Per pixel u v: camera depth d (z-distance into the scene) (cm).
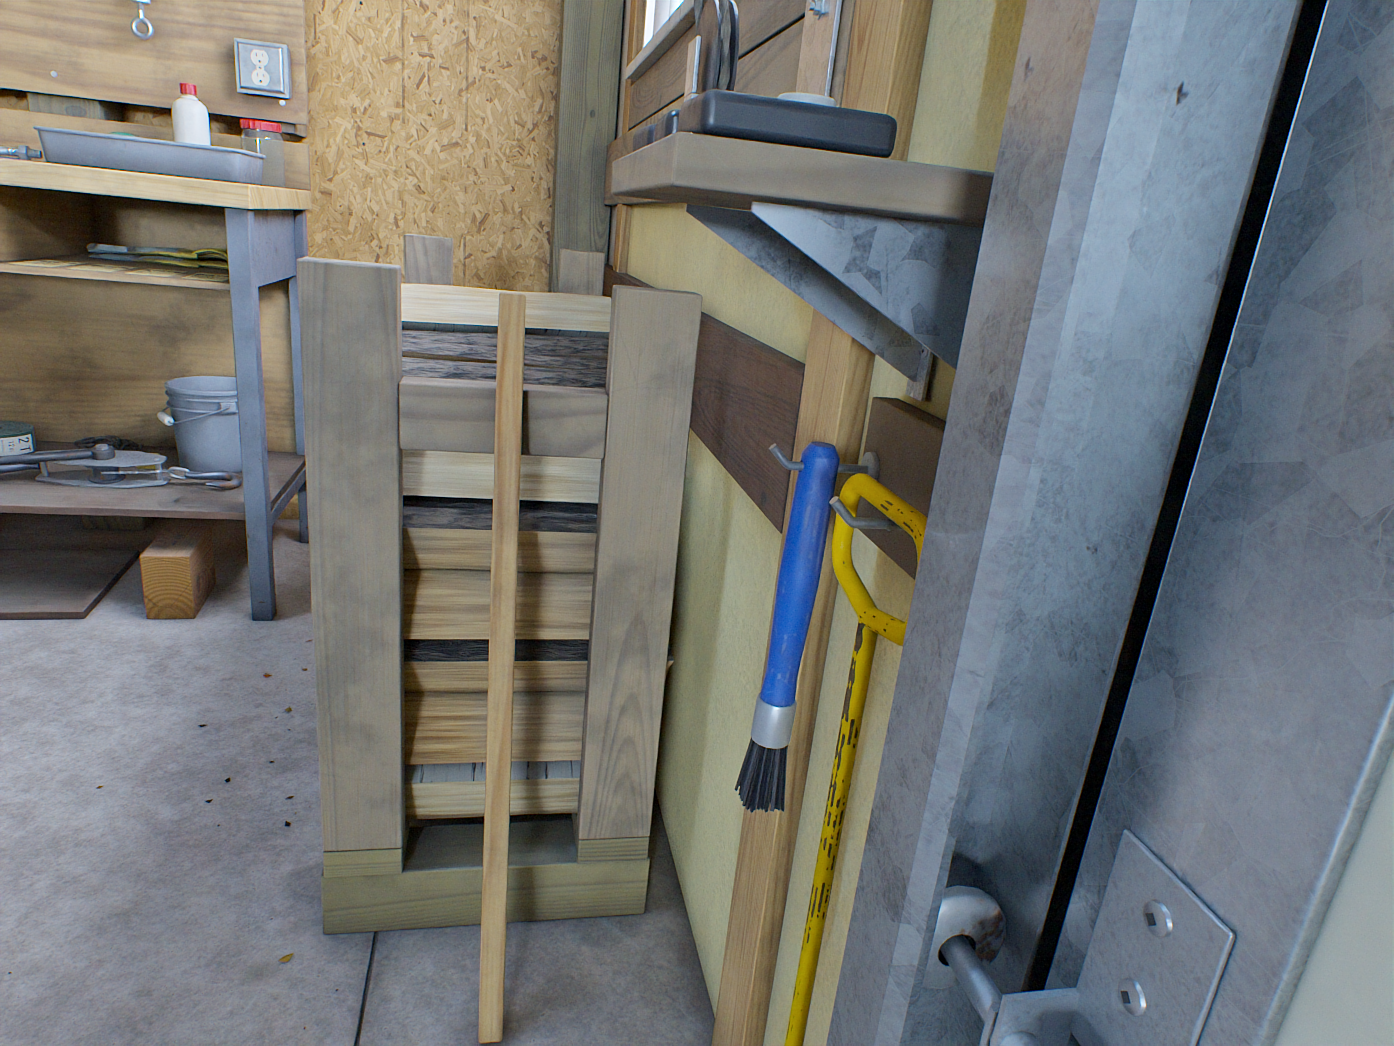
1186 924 25.7
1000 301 27.5
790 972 79.0
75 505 175.1
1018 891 34.8
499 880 95.6
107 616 183.2
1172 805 26.7
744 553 97.1
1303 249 22.8
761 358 84.8
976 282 28.9
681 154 33.1
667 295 91.8
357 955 107.9
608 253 231.2
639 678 106.2
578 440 95.0
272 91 195.8
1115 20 23.1
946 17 55.7
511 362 89.0
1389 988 20.7
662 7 153.3
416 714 109.2
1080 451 31.8
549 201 233.2
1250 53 25.0
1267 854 23.4
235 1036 96.0
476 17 216.1
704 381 108.1
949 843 31.2
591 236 226.2
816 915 55.3
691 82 68.9
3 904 109.8
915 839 32.0
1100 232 29.2
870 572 64.6
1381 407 20.7
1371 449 20.9
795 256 52.8
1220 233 25.9
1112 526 30.1
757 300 94.9
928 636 31.5
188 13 192.0
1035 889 33.7
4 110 191.4
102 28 190.0
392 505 93.4
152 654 170.6
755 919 82.4
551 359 145.7
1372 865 21.2
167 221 203.3
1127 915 28.1
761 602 90.5
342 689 99.2
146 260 188.5
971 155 52.2
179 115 189.2
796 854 78.4
